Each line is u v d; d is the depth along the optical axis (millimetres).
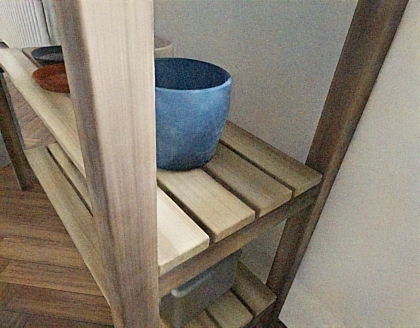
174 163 424
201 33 672
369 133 452
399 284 491
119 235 238
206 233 362
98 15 149
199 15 659
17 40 1577
